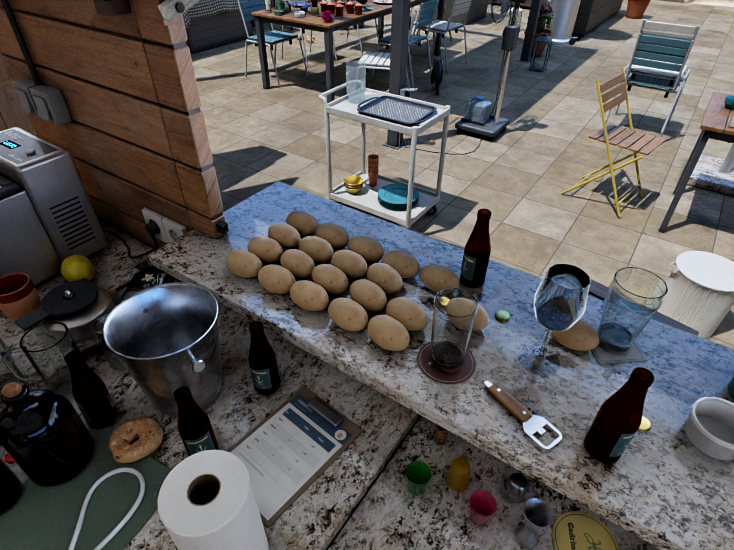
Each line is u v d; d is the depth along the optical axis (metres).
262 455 0.888
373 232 1.211
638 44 3.924
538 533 0.812
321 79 5.583
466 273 1.027
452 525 0.821
